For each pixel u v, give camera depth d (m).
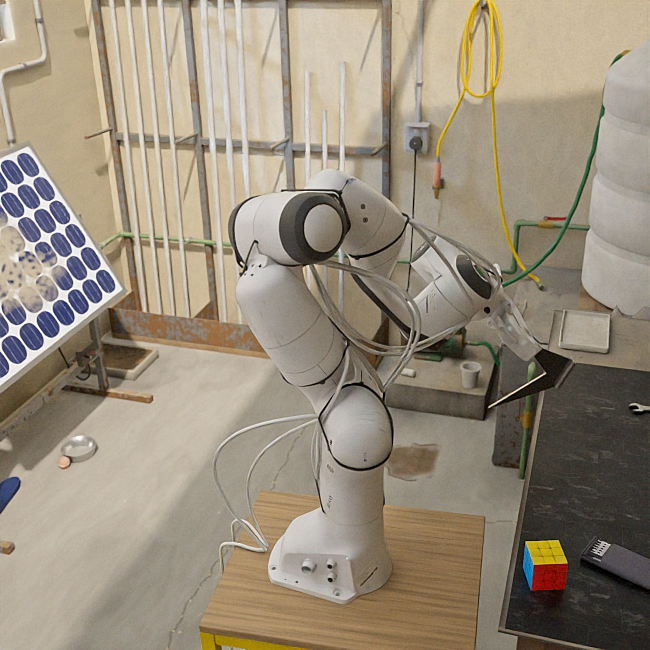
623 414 1.857
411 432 3.268
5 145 3.237
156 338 3.965
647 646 1.286
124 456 3.175
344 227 1.234
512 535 2.729
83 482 3.039
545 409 1.883
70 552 2.712
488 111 3.291
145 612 2.474
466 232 3.534
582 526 1.533
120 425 3.365
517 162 3.342
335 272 3.806
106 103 3.749
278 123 3.578
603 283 2.811
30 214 2.990
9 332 2.726
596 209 2.795
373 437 1.281
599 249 2.812
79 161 3.713
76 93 3.634
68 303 2.990
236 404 3.483
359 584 1.473
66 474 3.084
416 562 1.553
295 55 3.428
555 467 1.692
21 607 2.504
